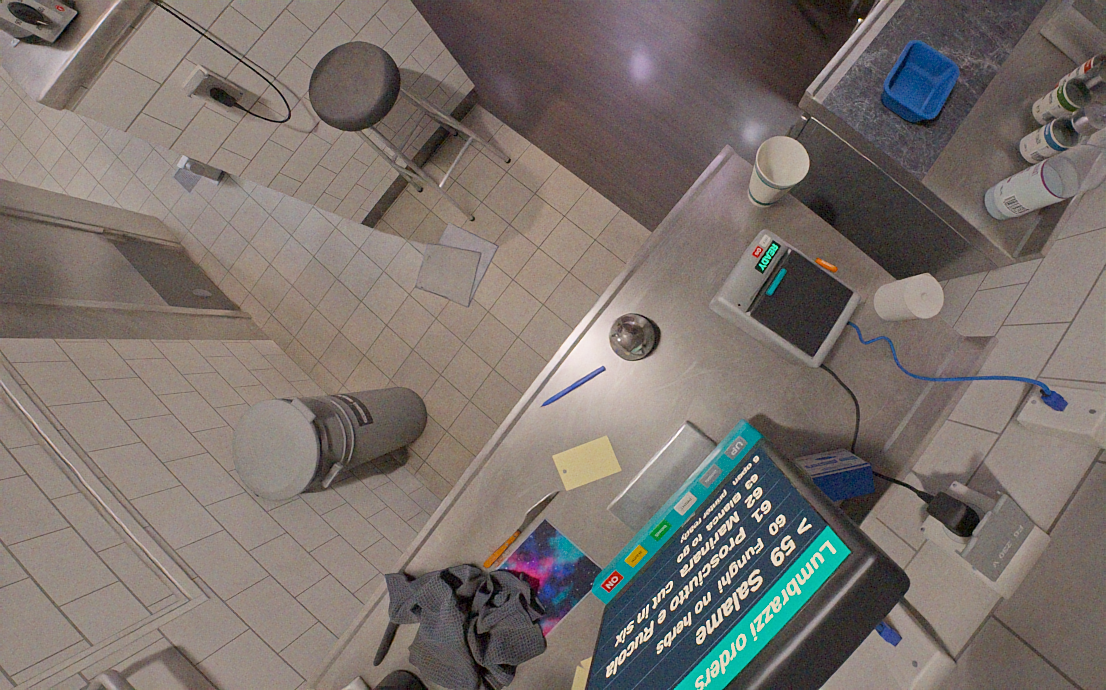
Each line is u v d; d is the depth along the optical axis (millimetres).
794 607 200
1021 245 564
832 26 1533
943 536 339
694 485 447
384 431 1189
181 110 760
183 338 1140
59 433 701
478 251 1476
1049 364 403
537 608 534
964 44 586
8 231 948
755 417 554
